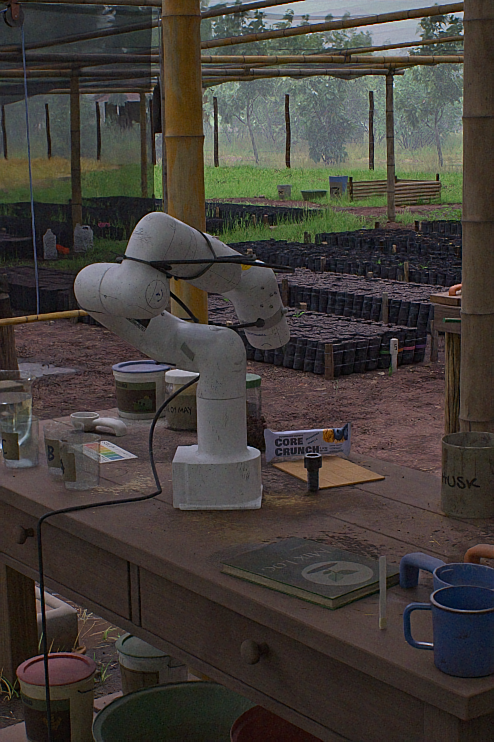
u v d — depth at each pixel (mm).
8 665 3372
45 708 2573
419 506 2120
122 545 1989
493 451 2035
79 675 2608
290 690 1767
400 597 1728
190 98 3013
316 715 1728
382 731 1624
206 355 2106
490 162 3681
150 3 6178
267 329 2186
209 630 1908
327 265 11150
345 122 32714
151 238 1972
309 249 12129
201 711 2599
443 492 2084
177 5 2970
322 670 1705
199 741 2594
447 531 1992
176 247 1992
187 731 2595
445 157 34309
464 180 3722
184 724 2596
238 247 12461
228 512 2109
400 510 2101
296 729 2264
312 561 1824
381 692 1616
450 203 20004
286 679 1771
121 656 2713
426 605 1507
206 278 2059
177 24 2979
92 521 2081
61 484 2294
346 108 46955
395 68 16601
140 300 1959
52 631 3562
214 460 2127
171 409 2656
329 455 2428
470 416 3826
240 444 2141
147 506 2154
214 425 2123
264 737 2236
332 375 7146
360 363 7313
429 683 1478
